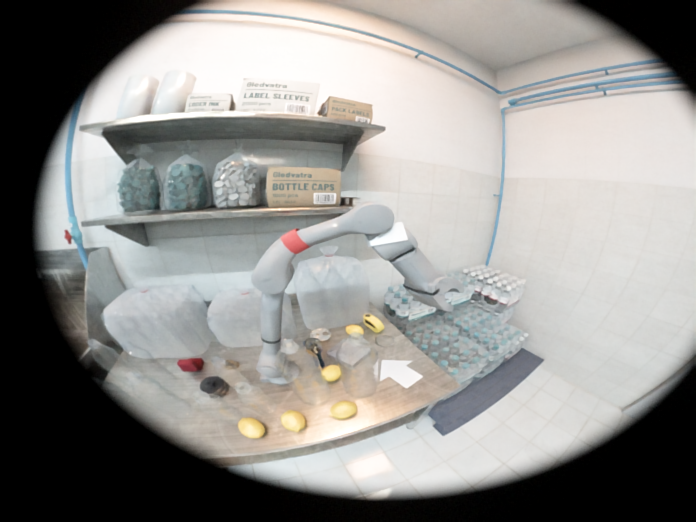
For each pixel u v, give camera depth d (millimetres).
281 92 410
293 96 430
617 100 481
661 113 324
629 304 576
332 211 563
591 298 772
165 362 297
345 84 654
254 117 385
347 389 379
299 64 532
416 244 342
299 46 489
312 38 490
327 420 264
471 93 975
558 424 409
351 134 603
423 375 443
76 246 279
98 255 316
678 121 271
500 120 1162
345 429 241
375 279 1013
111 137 225
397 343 601
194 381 276
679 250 390
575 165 822
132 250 437
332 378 392
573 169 839
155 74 273
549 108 834
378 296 1056
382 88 732
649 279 509
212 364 365
